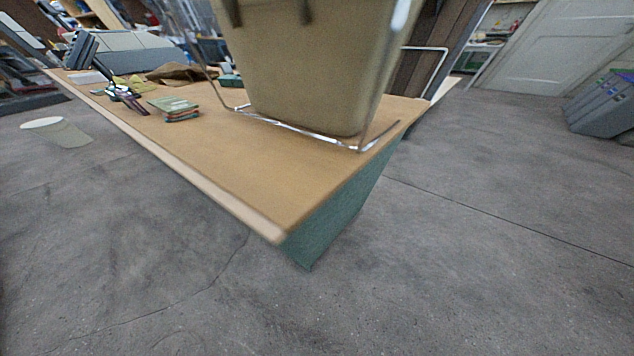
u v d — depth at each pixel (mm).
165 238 1060
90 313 787
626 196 1233
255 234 1068
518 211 1156
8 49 3976
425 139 1883
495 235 1031
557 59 2525
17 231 1119
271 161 289
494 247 977
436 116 2329
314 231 419
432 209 1182
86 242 1051
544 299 792
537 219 1107
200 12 4555
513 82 2931
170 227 1118
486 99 2783
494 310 766
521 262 914
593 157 1581
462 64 3925
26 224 1158
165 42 881
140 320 765
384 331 721
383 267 909
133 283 876
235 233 1076
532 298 795
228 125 397
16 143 2003
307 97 301
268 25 243
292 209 213
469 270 890
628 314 746
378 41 198
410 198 1260
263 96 369
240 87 632
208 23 4685
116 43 775
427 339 700
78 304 814
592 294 802
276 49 266
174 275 901
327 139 302
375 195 1288
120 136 2081
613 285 827
